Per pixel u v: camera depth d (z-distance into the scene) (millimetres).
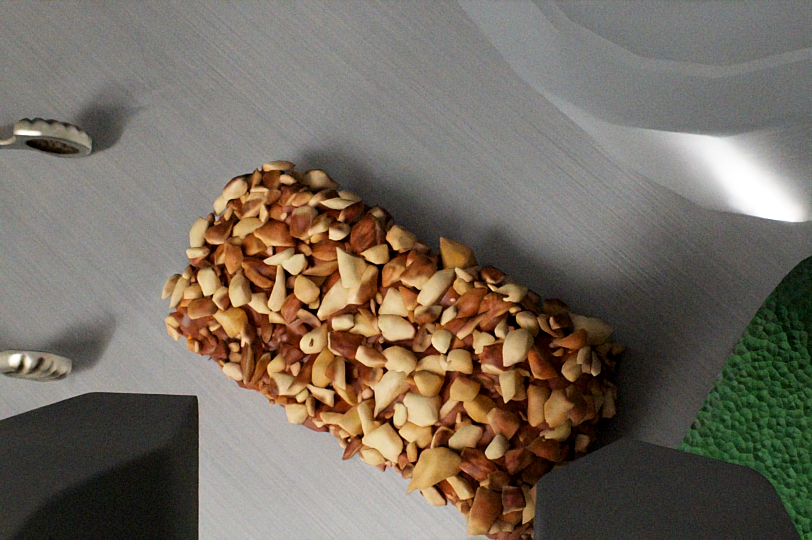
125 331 347
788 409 290
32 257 356
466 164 331
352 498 329
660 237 318
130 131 353
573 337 304
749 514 197
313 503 331
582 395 304
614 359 318
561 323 306
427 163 334
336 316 317
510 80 331
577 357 304
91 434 206
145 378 345
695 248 316
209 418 339
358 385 316
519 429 306
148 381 344
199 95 350
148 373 345
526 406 307
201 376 341
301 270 322
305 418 318
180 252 346
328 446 331
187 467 220
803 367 288
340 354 316
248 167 345
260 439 336
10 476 189
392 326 314
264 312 323
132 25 357
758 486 208
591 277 321
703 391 312
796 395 289
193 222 346
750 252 313
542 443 304
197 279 329
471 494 306
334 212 323
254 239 324
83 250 353
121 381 346
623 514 191
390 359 312
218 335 326
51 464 194
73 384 349
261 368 321
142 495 200
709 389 312
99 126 356
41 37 362
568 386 305
